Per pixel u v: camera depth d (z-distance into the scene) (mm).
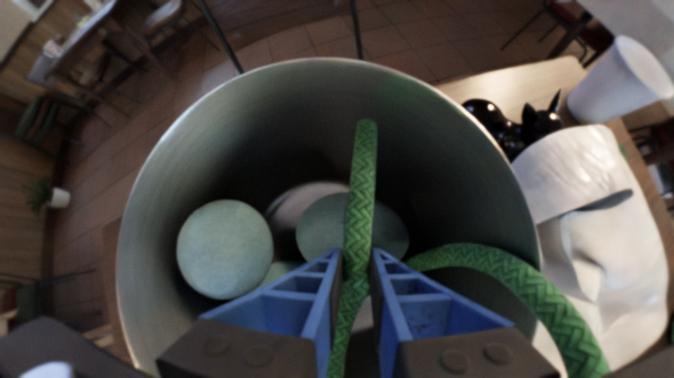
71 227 1182
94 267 1030
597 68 121
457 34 1153
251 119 121
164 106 1316
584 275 106
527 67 194
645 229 91
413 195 144
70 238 1150
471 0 1264
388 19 1253
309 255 118
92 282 998
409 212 153
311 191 182
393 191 158
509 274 58
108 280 185
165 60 1528
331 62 90
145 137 1261
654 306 85
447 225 120
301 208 179
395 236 121
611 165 81
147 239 95
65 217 1234
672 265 101
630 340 89
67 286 1024
